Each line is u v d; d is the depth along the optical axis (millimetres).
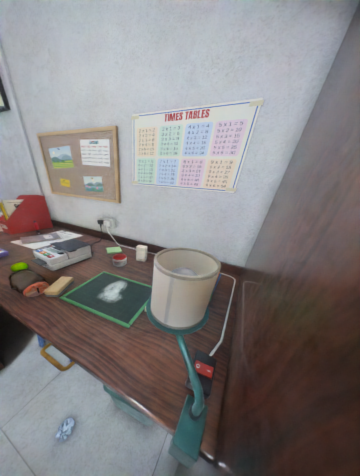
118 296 520
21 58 773
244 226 636
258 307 279
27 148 1004
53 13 626
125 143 715
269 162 520
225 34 448
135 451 578
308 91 424
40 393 713
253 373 201
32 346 906
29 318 420
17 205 980
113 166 781
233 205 622
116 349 359
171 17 482
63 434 588
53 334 382
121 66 596
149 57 547
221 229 682
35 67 760
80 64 660
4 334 961
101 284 574
